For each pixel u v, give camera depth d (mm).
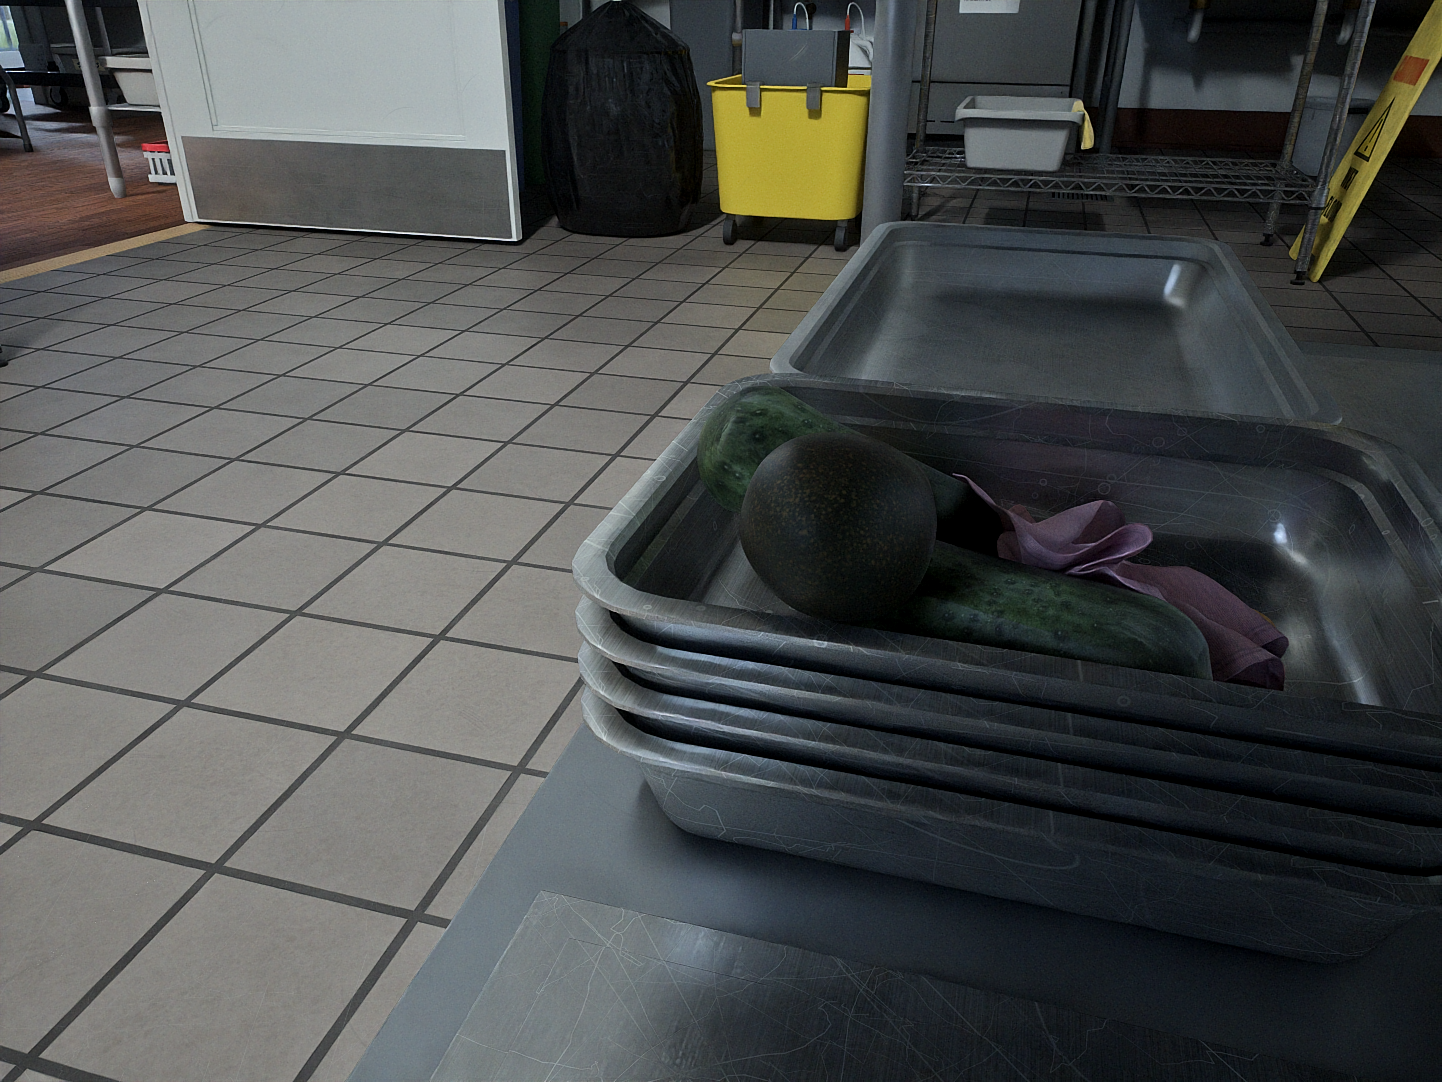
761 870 423
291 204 2739
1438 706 372
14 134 4562
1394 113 2242
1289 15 4086
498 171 2563
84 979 680
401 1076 342
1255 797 345
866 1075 336
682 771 400
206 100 2674
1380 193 3404
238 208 2782
